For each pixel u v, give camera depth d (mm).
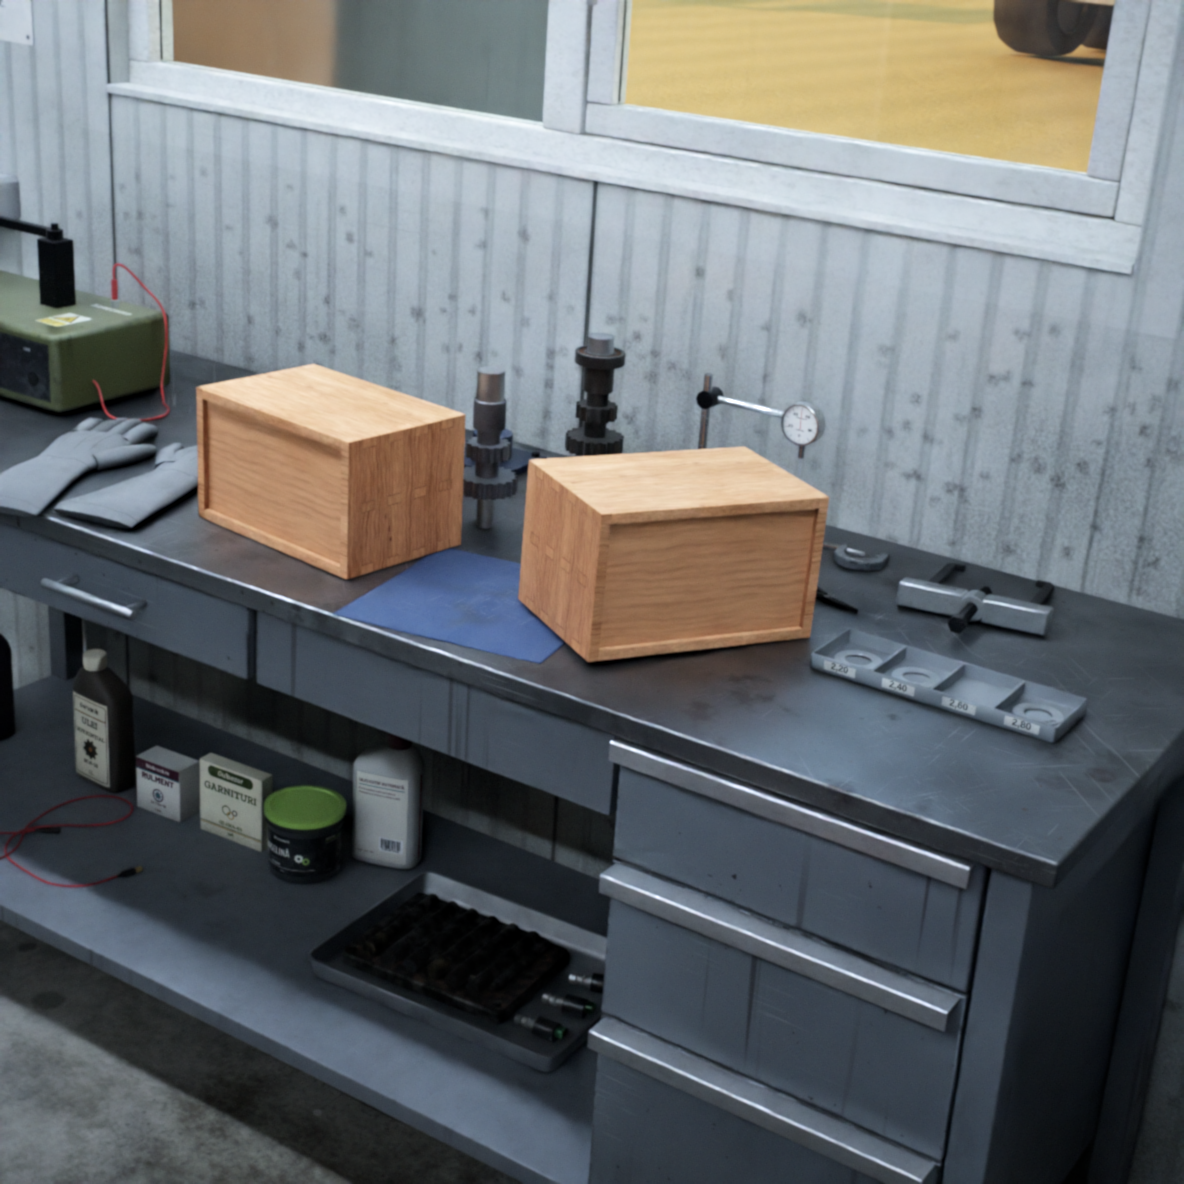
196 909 2912
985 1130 1990
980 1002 1949
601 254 2791
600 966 2832
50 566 2592
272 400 2457
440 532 2481
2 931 3184
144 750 3387
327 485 2371
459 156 2885
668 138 2738
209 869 3023
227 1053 2911
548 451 2924
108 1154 2680
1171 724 2134
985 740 2065
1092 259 2379
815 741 2036
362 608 2296
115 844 3077
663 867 2135
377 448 2350
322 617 2285
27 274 3503
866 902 1994
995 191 2488
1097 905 2321
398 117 2985
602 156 2796
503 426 2532
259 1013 2671
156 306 3339
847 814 1940
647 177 2731
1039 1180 2434
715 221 2669
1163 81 2323
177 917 2888
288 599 2312
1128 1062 2577
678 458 2329
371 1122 2779
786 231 2612
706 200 2668
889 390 2591
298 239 3112
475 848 3136
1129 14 2333
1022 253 2427
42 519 2526
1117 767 2024
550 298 2863
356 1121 2779
